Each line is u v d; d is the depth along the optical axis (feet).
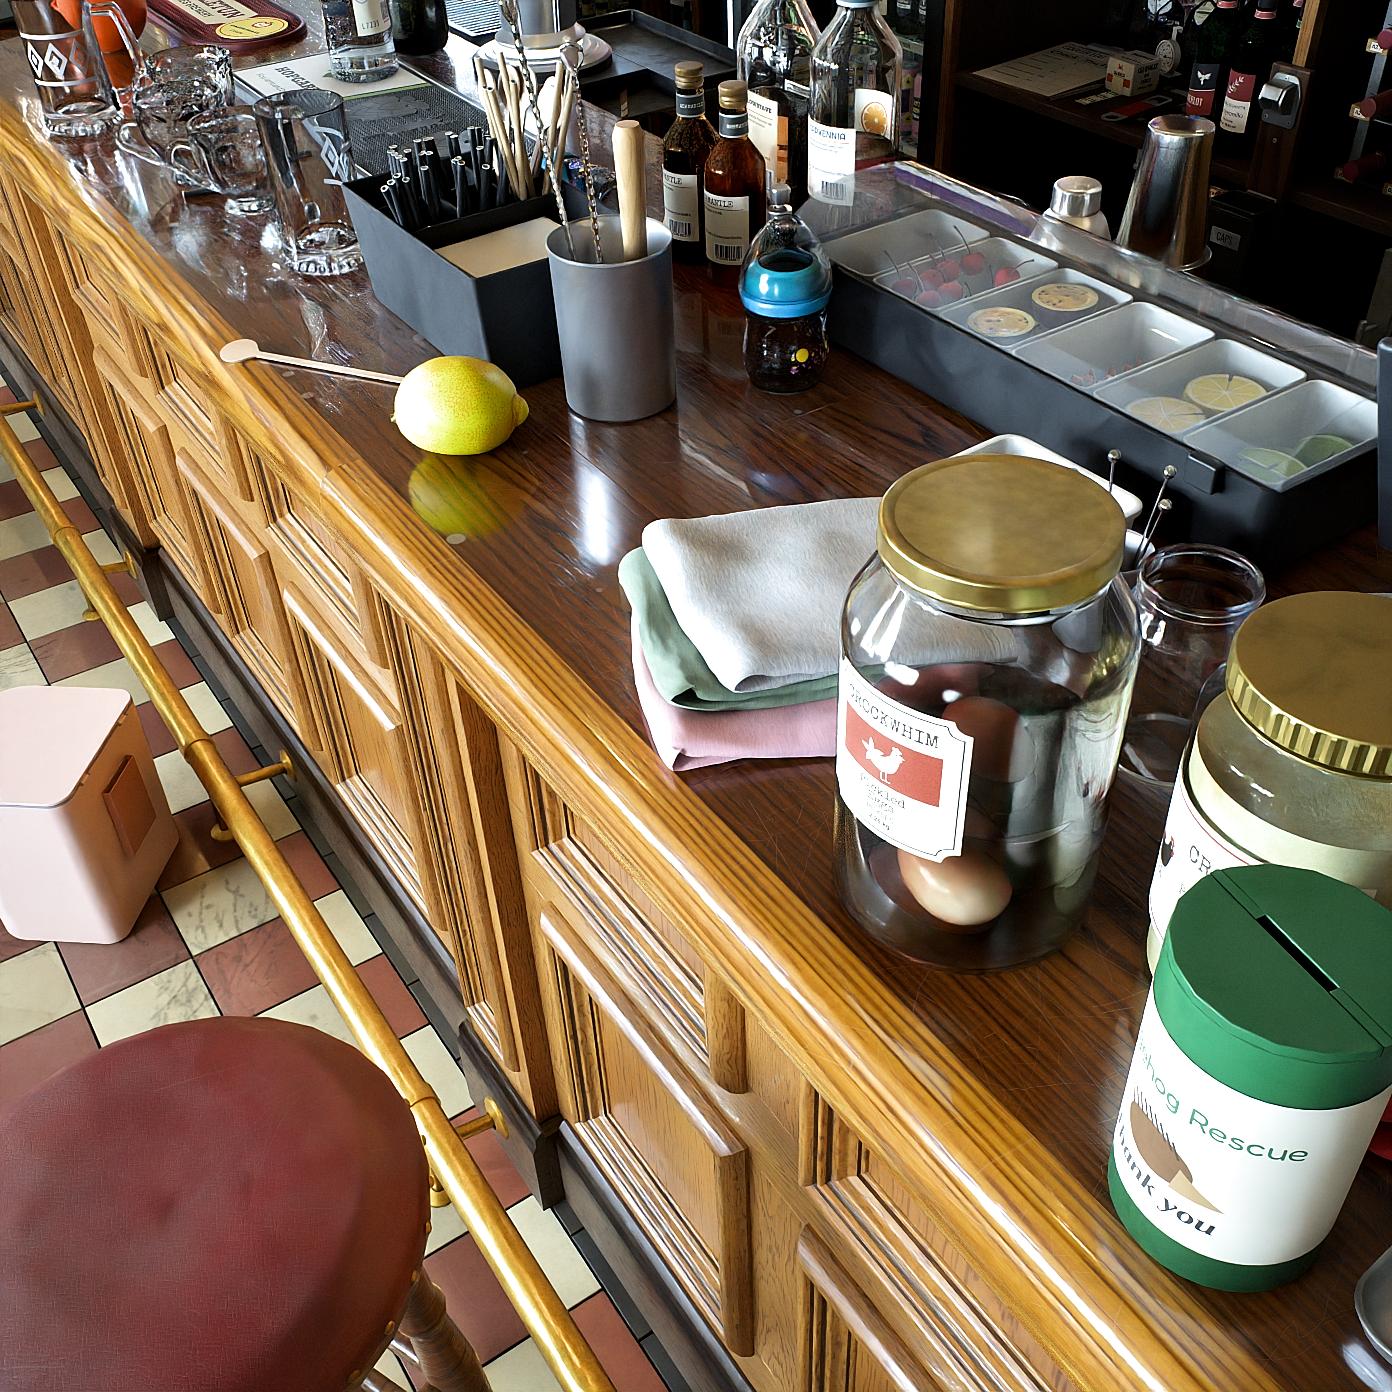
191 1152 3.133
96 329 7.588
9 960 6.852
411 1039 6.404
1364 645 1.902
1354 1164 1.737
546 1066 5.343
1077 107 9.344
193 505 6.895
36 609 9.038
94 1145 3.155
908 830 2.125
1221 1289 1.875
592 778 2.726
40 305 8.006
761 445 3.589
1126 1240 1.946
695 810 2.605
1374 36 7.804
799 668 2.733
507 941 4.846
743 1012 3.459
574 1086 4.982
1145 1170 1.845
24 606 9.067
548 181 4.039
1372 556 3.126
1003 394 3.456
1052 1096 2.120
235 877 7.206
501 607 3.105
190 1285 2.898
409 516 3.398
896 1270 3.176
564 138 3.973
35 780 6.399
